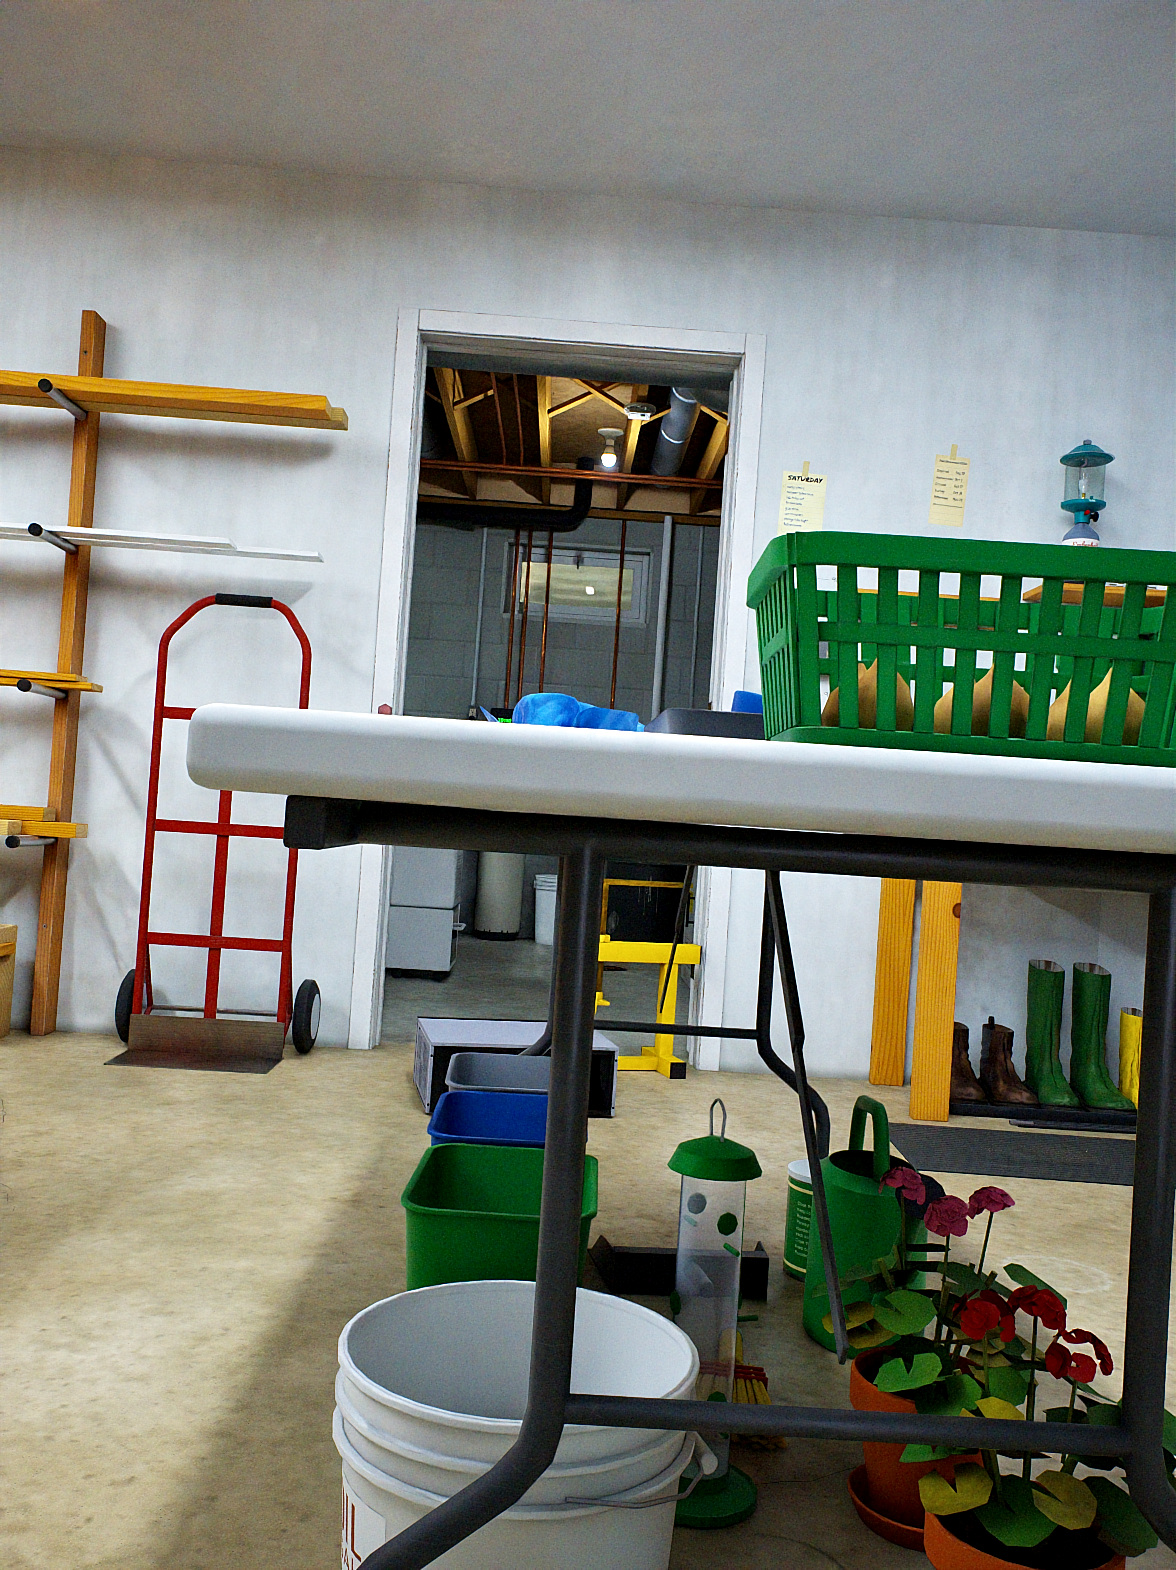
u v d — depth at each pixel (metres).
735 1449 1.501
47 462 3.767
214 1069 3.338
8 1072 3.178
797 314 3.828
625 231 3.819
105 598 3.765
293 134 3.596
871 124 3.351
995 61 3.053
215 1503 1.318
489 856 7.137
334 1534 1.276
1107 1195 2.716
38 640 3.759
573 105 3.353
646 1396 1.205
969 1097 3.450
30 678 3.581
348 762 0.639
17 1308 1.769
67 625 3.674
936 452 3.832
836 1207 1.808
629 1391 1.223
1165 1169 0.805
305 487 3.784
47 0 3.070
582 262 3.814
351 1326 1.137
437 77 3.268
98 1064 3.332
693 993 3.872
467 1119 1.869
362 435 3.791
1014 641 0.687
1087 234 3.853
